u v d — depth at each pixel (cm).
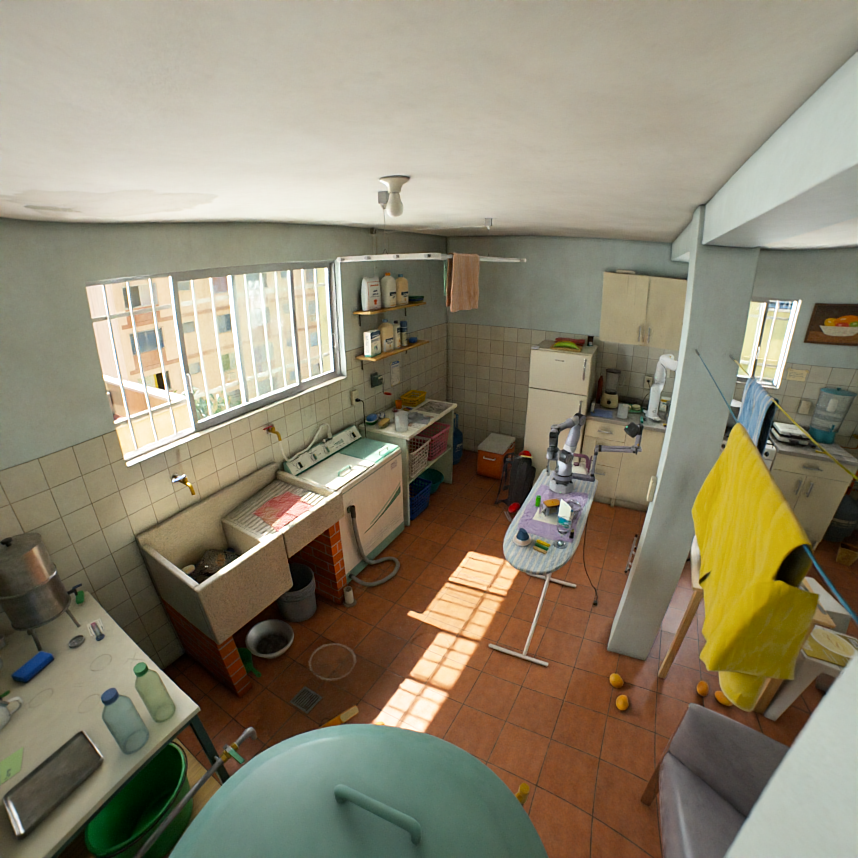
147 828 112.2
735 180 90.3
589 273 372.1
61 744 102.6
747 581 51.7
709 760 115.5
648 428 332.8
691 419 165.3
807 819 26.0
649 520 189.2
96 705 112.5
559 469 238.2
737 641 45.5
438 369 466.0
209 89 52.4
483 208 206.8
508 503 383.9
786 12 39.4
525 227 305.1
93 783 94.2
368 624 256.2
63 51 42.8
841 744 23.9
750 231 91.2
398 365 391.5
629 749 165.6
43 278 137.6
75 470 160.1
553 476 242.5
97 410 166.5
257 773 61.4
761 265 290.3
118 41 40.9
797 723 172.3
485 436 487.0
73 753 100.2
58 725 107.1
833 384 287.4
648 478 347.4
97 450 168.5
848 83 46.1
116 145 69.9
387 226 308.5
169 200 128.5
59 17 38.2
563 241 374.3
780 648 43.6
